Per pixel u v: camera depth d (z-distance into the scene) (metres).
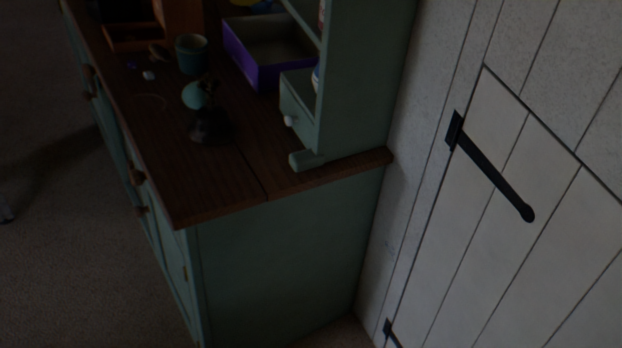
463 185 1.080
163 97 1.124
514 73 0.872
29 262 1.536
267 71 1.207
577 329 0.938
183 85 1.170
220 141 1.083
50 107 1.939
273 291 1.351
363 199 1.338
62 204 1.695
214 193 1.000
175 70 1.194
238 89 1.225
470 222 1.100
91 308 1.509
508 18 0.847
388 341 1.636
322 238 1.334
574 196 0.850
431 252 1.264
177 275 1.328
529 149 0.899
